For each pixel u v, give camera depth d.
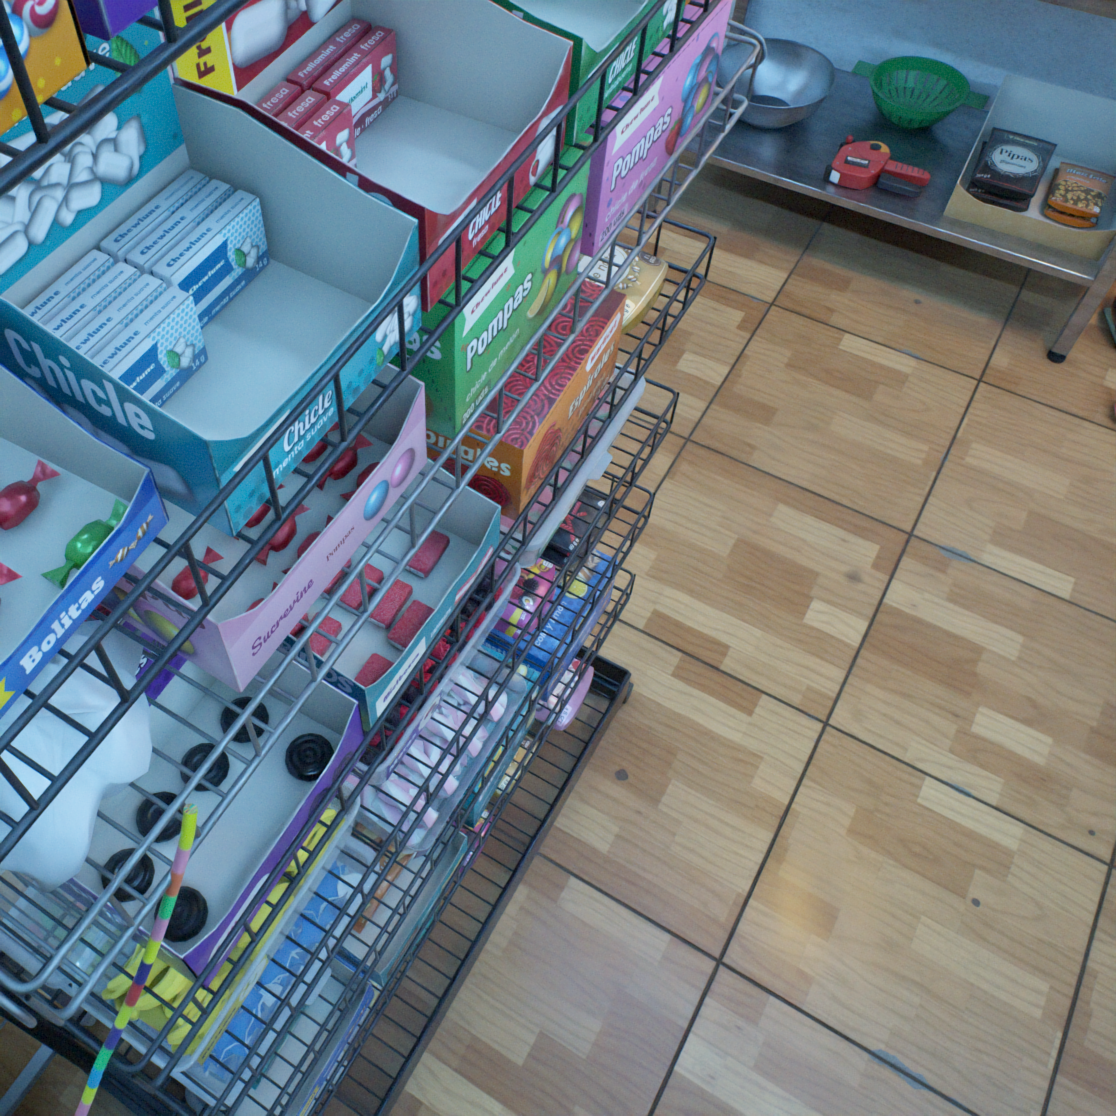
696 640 1.975
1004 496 2.126
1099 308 2.405
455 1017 1.627
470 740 1.083
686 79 0.847
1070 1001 1.600
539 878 1.740
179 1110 0.856
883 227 2.591
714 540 2.098
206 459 0.467
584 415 1.014
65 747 0.551
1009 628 1.959
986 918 1.672
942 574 2.030
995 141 2.308
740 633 1.979
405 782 1.223
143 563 0.700
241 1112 1.241
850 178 2.322
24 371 0.516
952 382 2.301
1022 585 2.009
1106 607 1.974
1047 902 1.682
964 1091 1.539
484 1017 1.625
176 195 0.583
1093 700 1.871
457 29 0.648
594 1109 1.548
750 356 2.372
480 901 1.723
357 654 0.886
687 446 2.235
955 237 2.247
